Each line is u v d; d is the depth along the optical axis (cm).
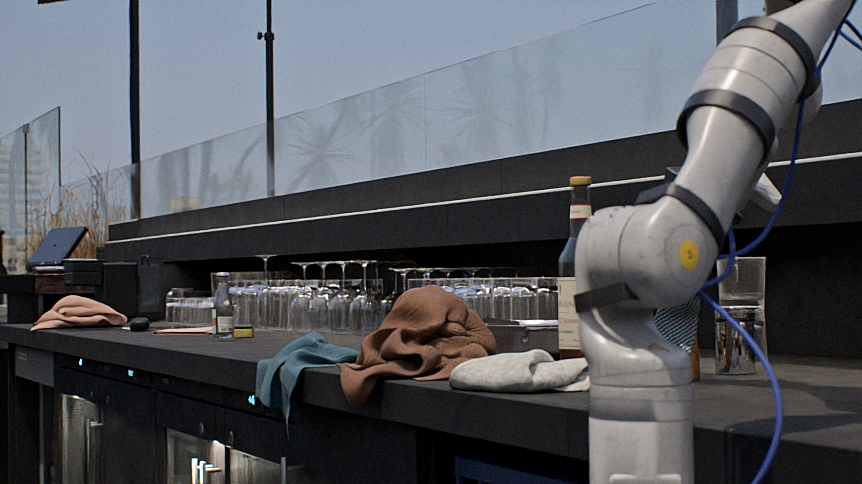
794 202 204.9
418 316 206.5
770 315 246.6
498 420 165.1
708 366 213.4
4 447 594.0
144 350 307.7
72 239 604.9
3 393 594.4
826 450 115.5
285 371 223.7
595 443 114.5
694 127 118.2
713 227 113.5
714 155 115.5
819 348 235.4
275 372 230.0
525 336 226.3
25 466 476.4
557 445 153.2
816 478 116.5
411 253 344.5
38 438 478.9
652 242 110.3
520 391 168.6
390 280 389.4
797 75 122.0
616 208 116.8
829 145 218.5
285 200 434.3
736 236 254.9
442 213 306.8
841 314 230.7
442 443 195.8
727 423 132.2
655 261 110.0
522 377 166.9
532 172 299.8
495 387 169.5
